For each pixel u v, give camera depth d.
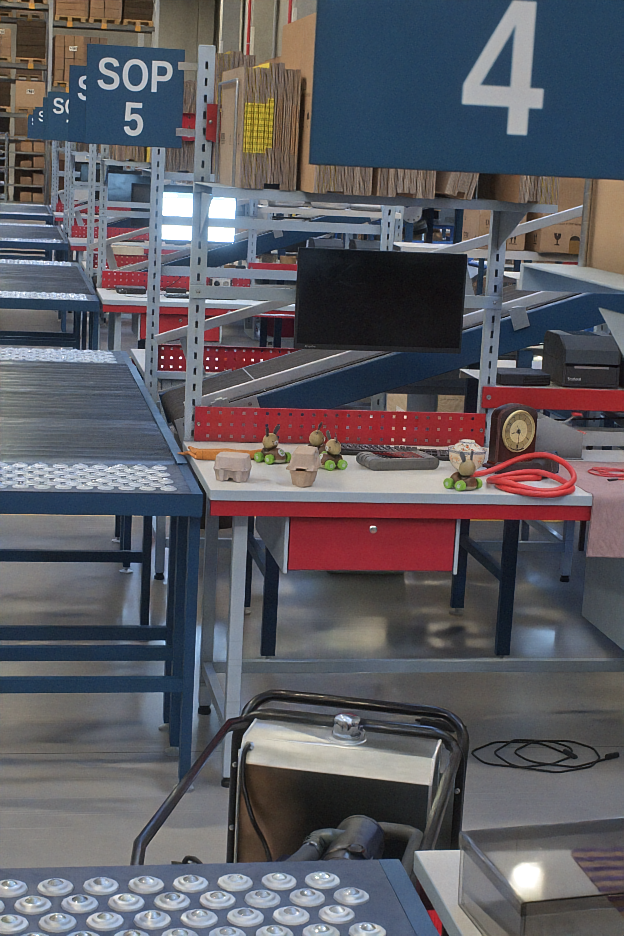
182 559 5.017
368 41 1.275
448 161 1.303
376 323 5.317
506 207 4.910
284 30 5.134
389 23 1.275
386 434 5.488
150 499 4.622
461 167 1.306
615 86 1.314
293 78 4.734
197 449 5.199
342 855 2.869
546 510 4.834
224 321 6.490
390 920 2.111
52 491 4.573
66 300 10.047
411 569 4.828
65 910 2.092
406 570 4.856
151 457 5.085
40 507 4.574
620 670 5.750
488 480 4.891
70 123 6.710
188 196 10.710
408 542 4.811
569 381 5.628
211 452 5.084
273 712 3.415
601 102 1.315
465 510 4.792
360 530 4.779
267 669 5.531
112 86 5.170
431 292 5.328
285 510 4.700
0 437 5.292
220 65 6.826
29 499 4.565
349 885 2.206
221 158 5.162
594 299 6.043
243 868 2.241
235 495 4.661
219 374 6.556
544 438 5.404
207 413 5.878
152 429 5.595
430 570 4.839
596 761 5.259
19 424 5.584
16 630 5.199
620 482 5.067
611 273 1.775
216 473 4.778
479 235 6.960
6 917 2.040
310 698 3.501
